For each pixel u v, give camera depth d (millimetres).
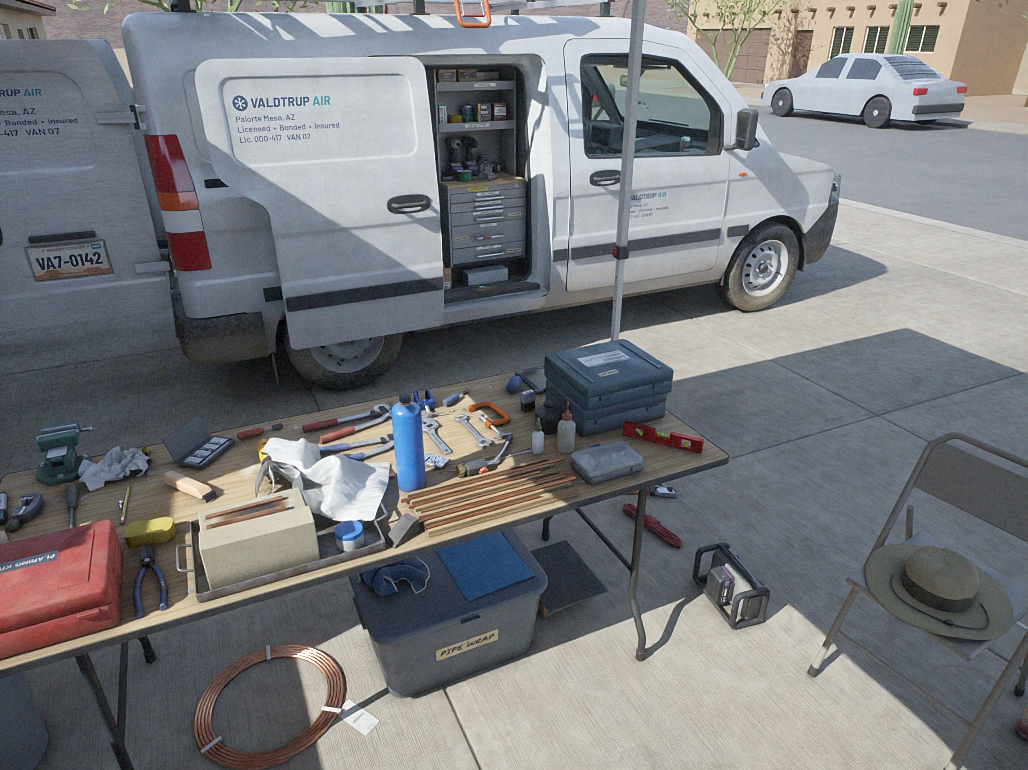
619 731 1983
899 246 6578
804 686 2119
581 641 2279
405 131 3277
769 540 2735
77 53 2871
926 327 4740
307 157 3126
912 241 6738
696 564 2476
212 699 2073
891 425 3544
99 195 3112
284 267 3243
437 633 1992
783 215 4863
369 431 2042
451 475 1836
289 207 3147
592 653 2234
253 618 2371
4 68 2793
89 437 3450
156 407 3730
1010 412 3664
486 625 2071
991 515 1827
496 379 2352
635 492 3013
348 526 1570
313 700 2077
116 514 1688
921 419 3599
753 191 4500
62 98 2917
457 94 4005
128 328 4748
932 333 4644
